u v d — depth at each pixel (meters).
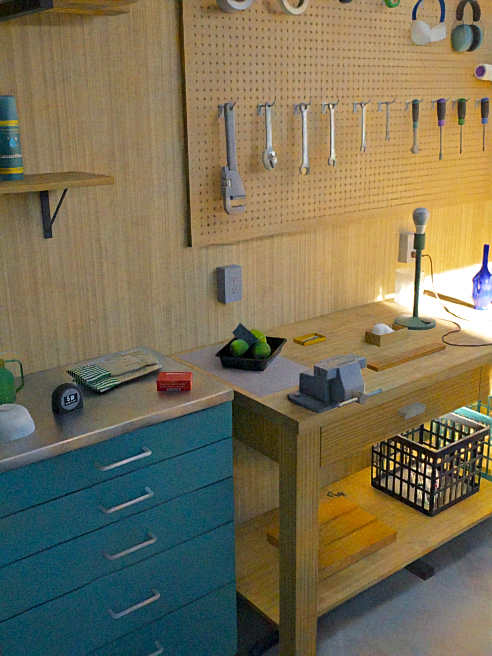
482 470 2.993
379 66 2.590
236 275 2.376
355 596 2.528
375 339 2.377
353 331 2.533
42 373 2.049
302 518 1.994
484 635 2.361
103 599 1.820
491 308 2.778
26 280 1.988
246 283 2.471
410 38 2.654
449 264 3.147
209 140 2.222
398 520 2.689
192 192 2.227
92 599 1.799
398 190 2.803
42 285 2.020
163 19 2.061
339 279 2.746
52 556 1.699
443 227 3.062
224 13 2.152
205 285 2.366
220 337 2.455
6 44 1.815
